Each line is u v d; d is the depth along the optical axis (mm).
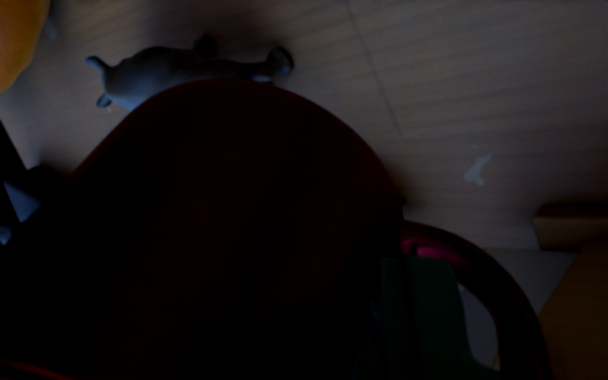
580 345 161
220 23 309
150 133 108
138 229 86
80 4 395
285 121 112
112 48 394
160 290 78
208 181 95
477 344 209
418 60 238
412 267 73
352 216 107
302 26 271
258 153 103
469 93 229
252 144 105
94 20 393
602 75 193
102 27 390
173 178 95
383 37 244
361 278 102
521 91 214
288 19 275
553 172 221
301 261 92
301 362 82
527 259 225
